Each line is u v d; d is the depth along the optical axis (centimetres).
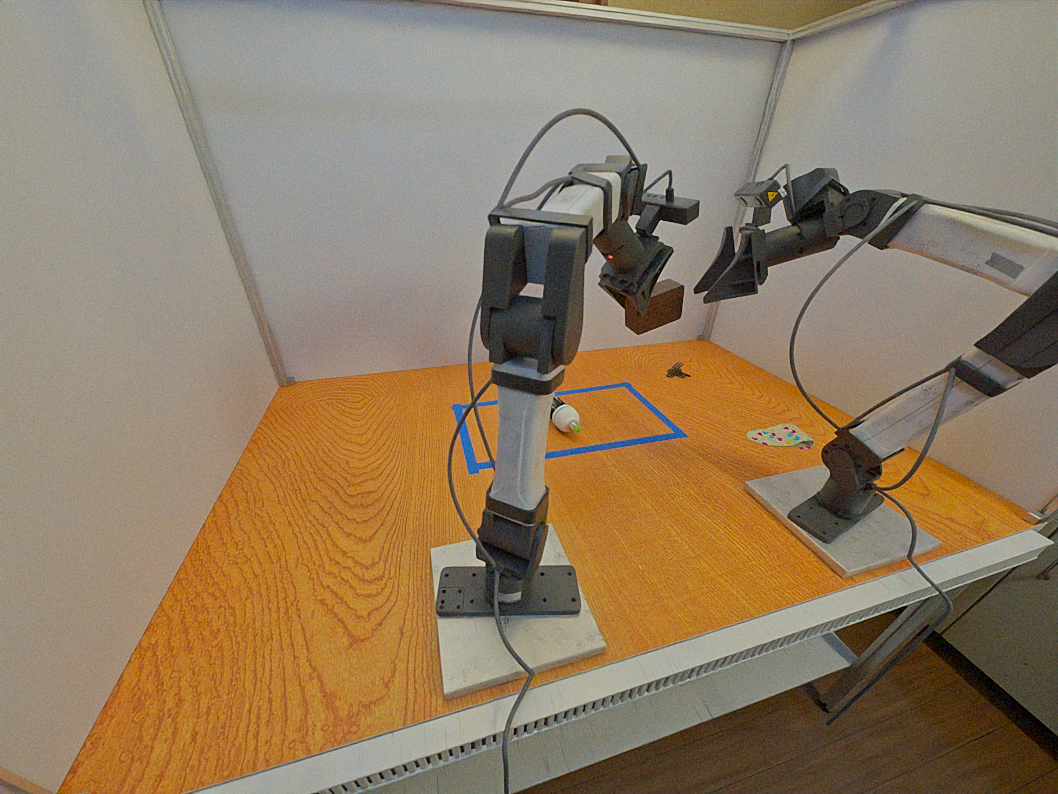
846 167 91.1
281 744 40.4
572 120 96.3
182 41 72.5
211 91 77.0
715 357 128.9
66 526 41.6
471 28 82.5
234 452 79.5
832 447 62.8
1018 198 66.0
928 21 73.8
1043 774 98.6
